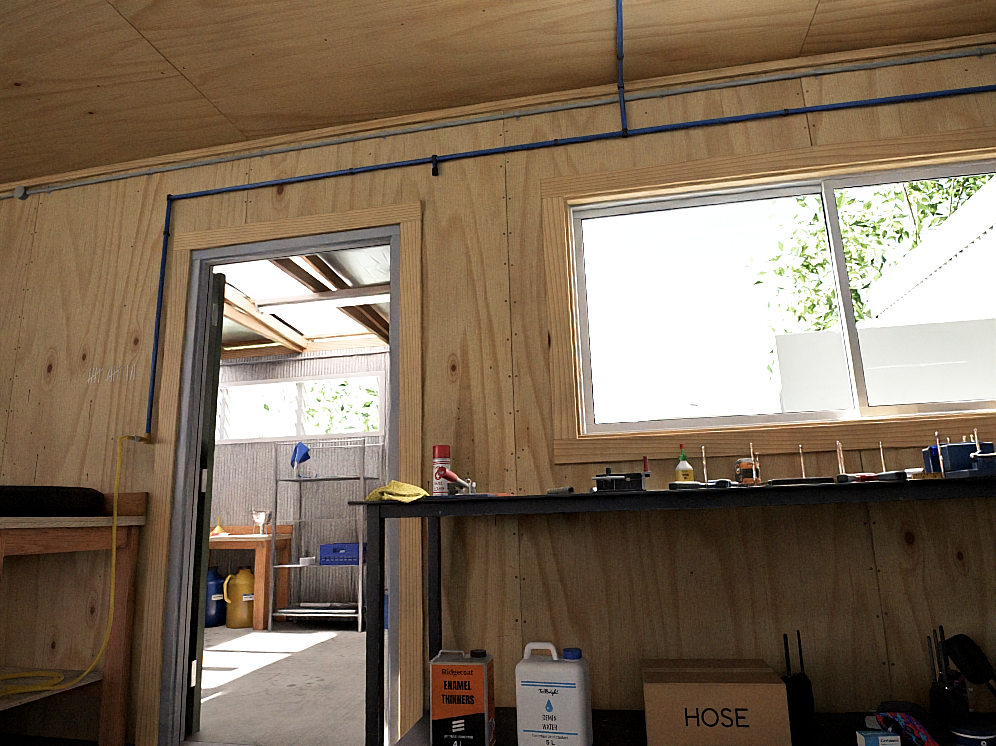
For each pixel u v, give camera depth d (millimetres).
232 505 5712
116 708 2410
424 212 2651
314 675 3512
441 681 1783
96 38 2230
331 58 2389
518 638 2226
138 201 2974
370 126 2773
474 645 2250
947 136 2268
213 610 5178
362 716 2766
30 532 2124
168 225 2881
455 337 2508
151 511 2597
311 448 5626
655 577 2178
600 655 2161
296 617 5336
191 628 2639
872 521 2078
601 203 2545
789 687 1828
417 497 1697
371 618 1691
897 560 2039
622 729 1876
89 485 2705
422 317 2554
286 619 5348
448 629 2280
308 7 2140
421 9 2168
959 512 2031
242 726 2656
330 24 2220
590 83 2581
